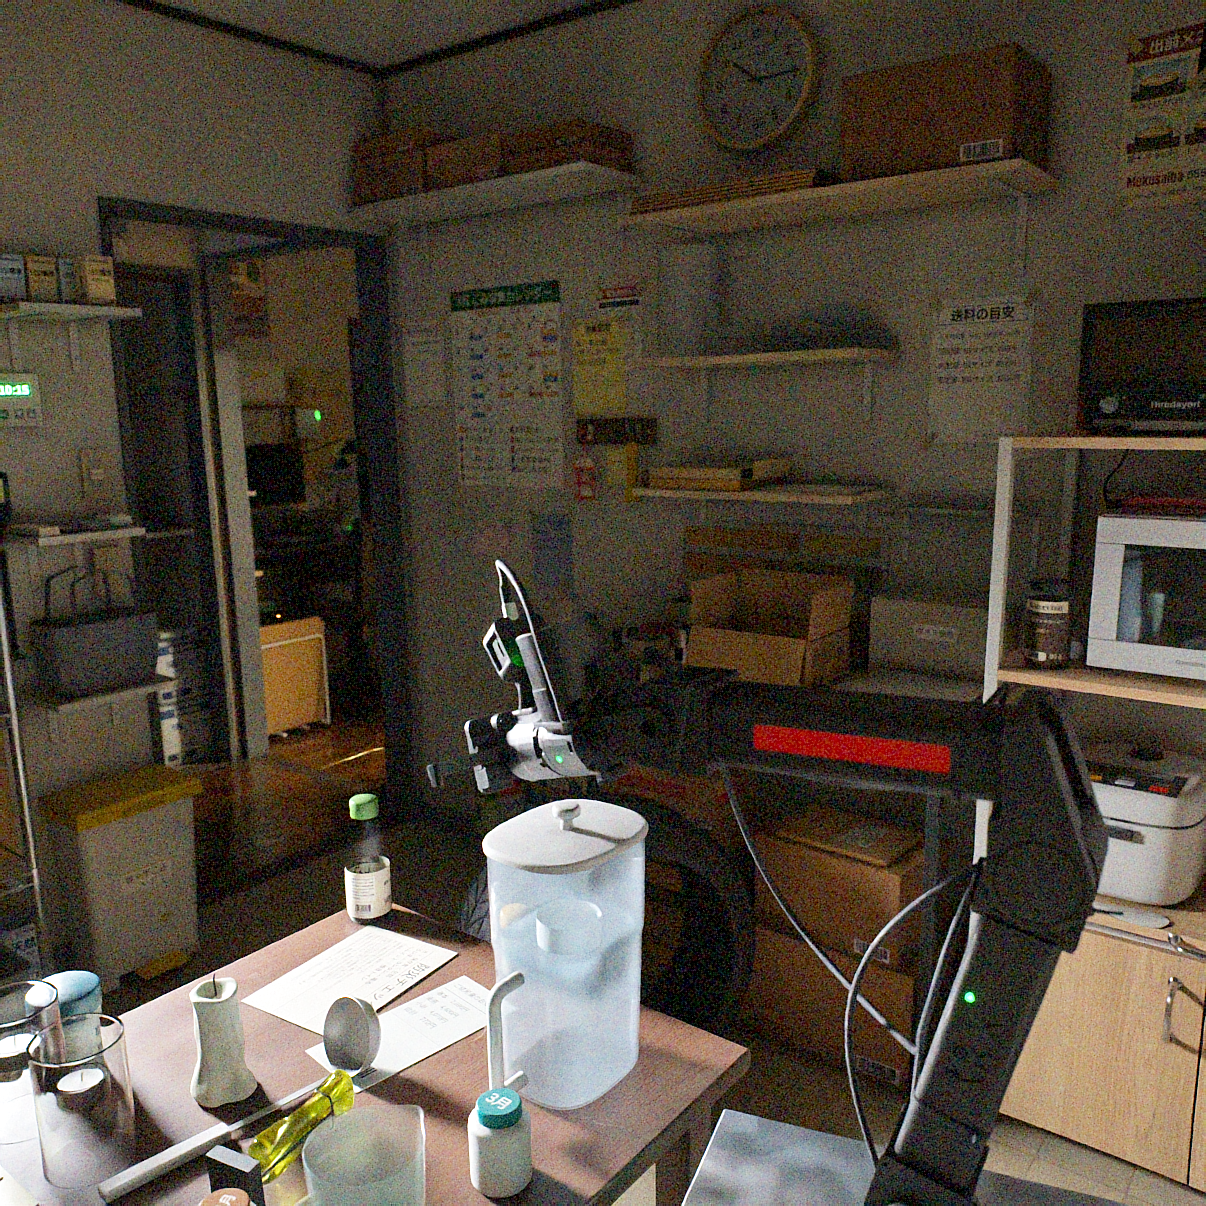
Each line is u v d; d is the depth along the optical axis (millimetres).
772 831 2267
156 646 2582
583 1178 923
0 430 2407
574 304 2837
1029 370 2152
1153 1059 1785
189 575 4249
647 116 2603
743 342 2543
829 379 2423
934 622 2185
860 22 2244
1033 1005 618
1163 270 1974
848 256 2348
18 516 2460
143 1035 1147
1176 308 1617
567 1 2618
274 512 5716
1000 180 1960
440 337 3163
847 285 2360
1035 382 2150
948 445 2281
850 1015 751
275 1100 1035
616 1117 1002
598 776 754
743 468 2382
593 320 2804
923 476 2325
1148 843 1786
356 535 4715
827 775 658
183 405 3983
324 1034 1096
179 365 3955
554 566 3035
